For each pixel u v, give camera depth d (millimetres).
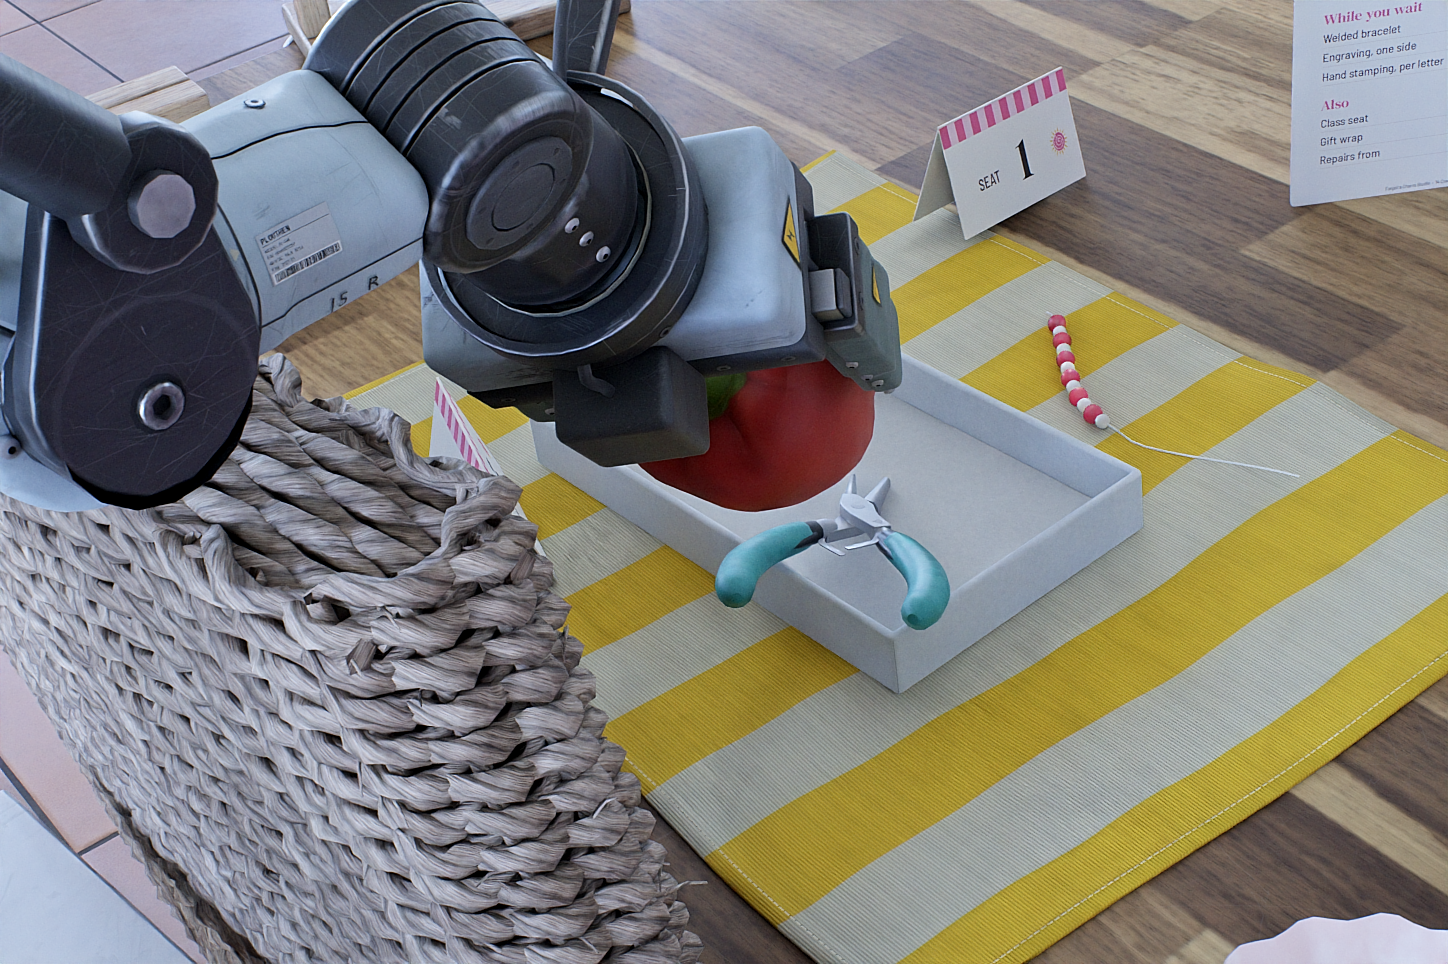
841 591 840
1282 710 765
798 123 1155
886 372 669
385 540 486
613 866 537
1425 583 808
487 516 483
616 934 549
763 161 580
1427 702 763
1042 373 944
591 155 523
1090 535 833
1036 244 1030
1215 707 771
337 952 619
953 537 857
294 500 500
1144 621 811
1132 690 783
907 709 790
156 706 592
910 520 869
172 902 828
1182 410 908
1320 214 1018
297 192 458
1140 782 746
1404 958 658
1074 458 863
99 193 383
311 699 494
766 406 684
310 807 536
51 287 400
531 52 495
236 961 748
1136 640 803
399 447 503
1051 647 806
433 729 499
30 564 612
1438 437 877
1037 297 990
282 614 477
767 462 689
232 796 586
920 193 1031
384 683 482
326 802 525
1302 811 730
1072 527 824
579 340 553
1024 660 802
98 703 652
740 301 574
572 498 915
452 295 596
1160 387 924
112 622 566
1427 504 842
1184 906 704
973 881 721
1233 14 1185
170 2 3380
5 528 590
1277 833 724
